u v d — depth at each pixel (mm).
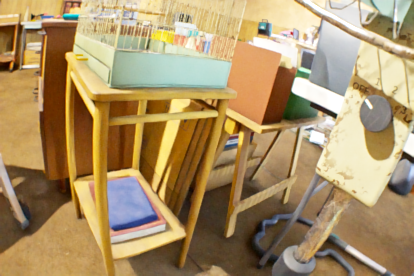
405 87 128
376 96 134
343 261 886
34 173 986
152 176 1121
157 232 679
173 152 1011
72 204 913
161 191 1063
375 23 138
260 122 773
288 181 1208
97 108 350
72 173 756
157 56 387
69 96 642
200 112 512
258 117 776
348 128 169
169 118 459
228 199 1264
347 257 947
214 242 954
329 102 565
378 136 149
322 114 2516
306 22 3925
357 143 163
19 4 2343
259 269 849
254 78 770
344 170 173
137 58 363
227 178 1371
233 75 835
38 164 1060
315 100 596
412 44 117
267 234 1060
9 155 1015
